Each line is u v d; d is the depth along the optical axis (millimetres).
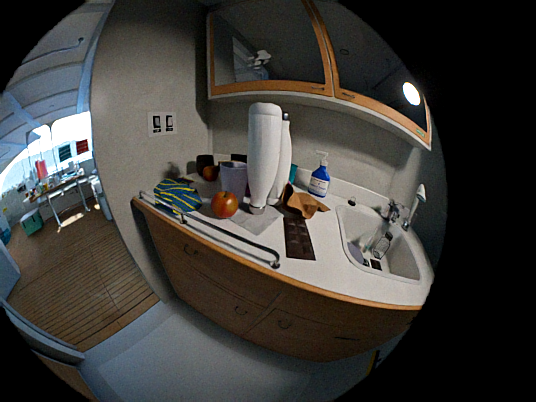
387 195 256
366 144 276
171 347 504
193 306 707
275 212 345
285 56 242
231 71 376
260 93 369
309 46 168
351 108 214
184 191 433
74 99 1061
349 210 337
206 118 659
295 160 511
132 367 294
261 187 289
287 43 204
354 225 329
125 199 451
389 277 83
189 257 388
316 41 138
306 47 177
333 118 334
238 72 365
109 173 375
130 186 455
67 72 402
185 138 598
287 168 315
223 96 450
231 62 354
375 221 263
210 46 350
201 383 279
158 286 704
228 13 199
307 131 428
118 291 822
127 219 475
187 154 639
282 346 330
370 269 128
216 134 694
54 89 483
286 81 296
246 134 599
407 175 146
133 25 152
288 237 256
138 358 374
